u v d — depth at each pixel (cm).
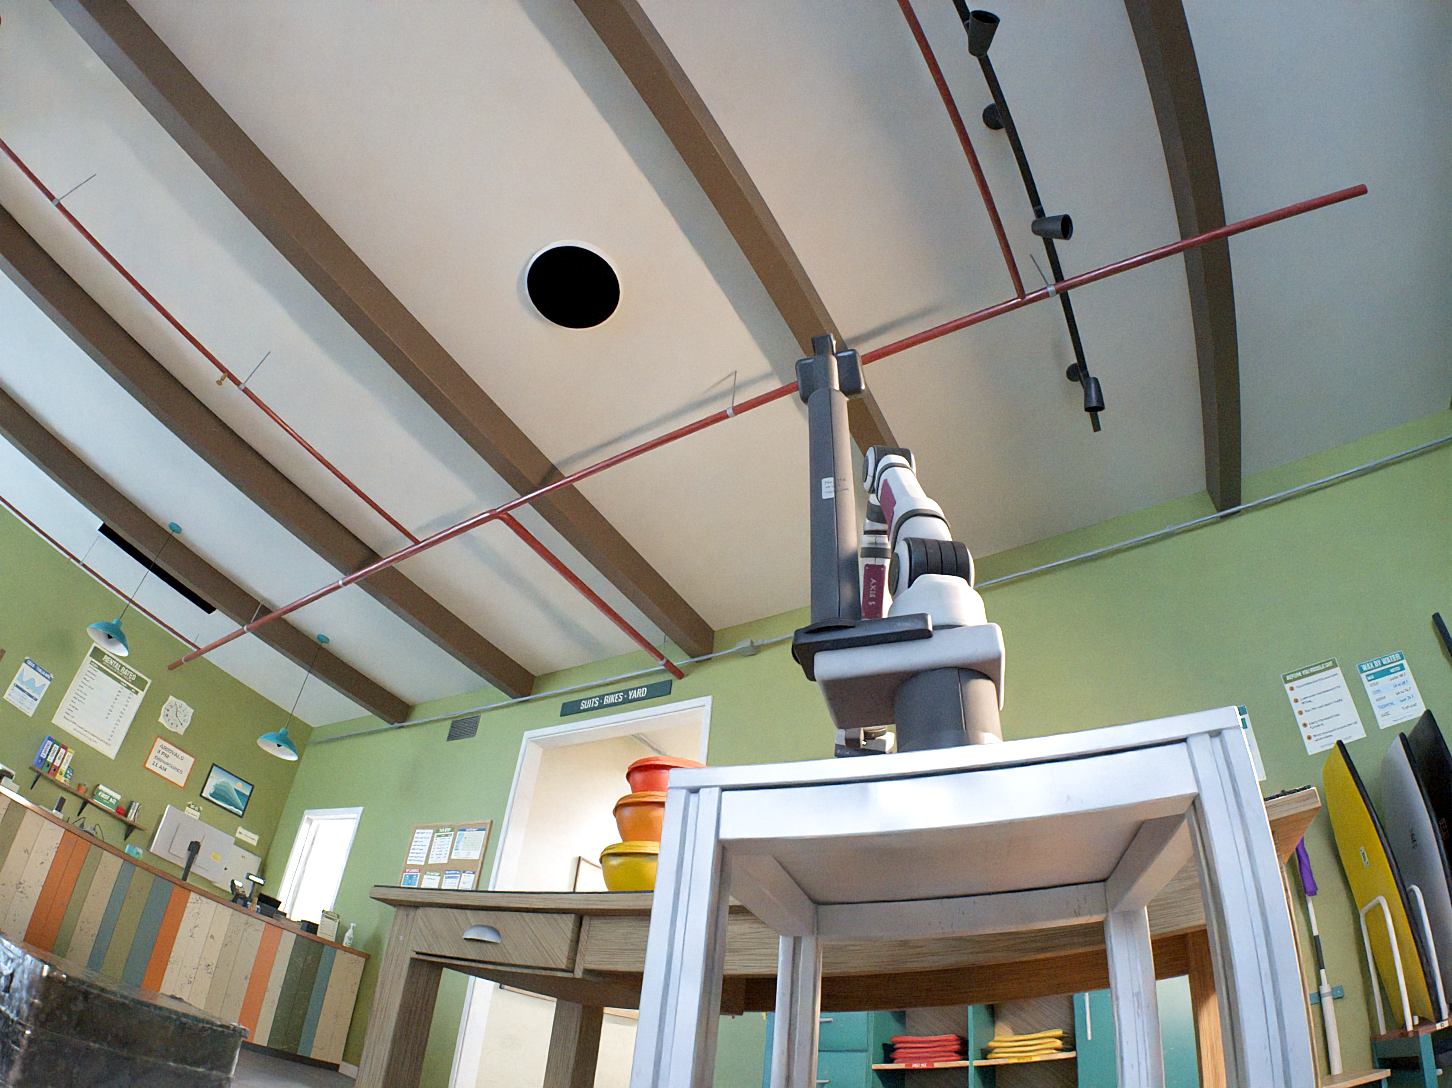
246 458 365.5
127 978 292.9
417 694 587.7
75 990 118.2
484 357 313.9
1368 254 210.6
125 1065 124.1
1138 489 332.4
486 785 489.4
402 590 446.6
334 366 322.6
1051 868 59.0
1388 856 149.7
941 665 62.5
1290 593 268.1
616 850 115.5
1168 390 284.6
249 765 609.6
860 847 43.9
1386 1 135.6
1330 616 250.0
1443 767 154.6
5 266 248.2
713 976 40.7
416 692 584.9
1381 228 200.3
